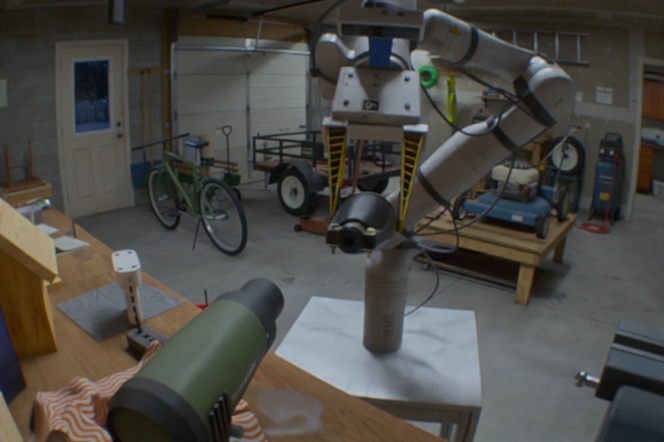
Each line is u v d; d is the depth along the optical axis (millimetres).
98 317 741
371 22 420
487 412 1752
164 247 3817
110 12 1069
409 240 933
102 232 4223
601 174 4549
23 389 505
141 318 724
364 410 537
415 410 800
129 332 703
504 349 2243
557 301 2765
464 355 940
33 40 3782
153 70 5040
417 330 1057
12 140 3901
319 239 4071
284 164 4798
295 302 2842
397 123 445
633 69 4280
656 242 3941
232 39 5760
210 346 268
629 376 274
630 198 4689
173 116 5337
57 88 4162
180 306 809
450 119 6160
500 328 2467
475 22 5607
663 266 3273
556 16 4785
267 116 6544
